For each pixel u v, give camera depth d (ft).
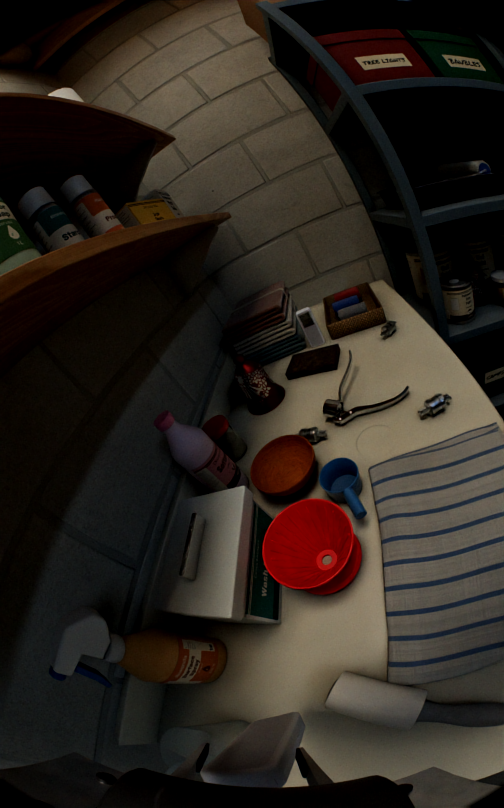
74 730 0.395
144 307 1.869
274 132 1.784
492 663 0.390
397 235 2.430
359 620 0.834
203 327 2.606
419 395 1.452
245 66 1.104
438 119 1.178
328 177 2.108
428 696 0.453
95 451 1.221
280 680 0.770
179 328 2.222
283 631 0.946
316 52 0.519
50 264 0.456
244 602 0.837
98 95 1.171
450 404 1.280
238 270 3.043
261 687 0.771
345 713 0.488
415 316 1.991
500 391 2.385
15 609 0.573
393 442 1.350
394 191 1.576
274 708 0.671
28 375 0.962
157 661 0.669
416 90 0.612
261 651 0.910
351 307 2.268
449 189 1.230
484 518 0.801
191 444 1.375
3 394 0.829
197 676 0.774
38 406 0.986
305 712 0.614
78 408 1.191
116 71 0.917
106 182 1.585
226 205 2.473
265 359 2.673
